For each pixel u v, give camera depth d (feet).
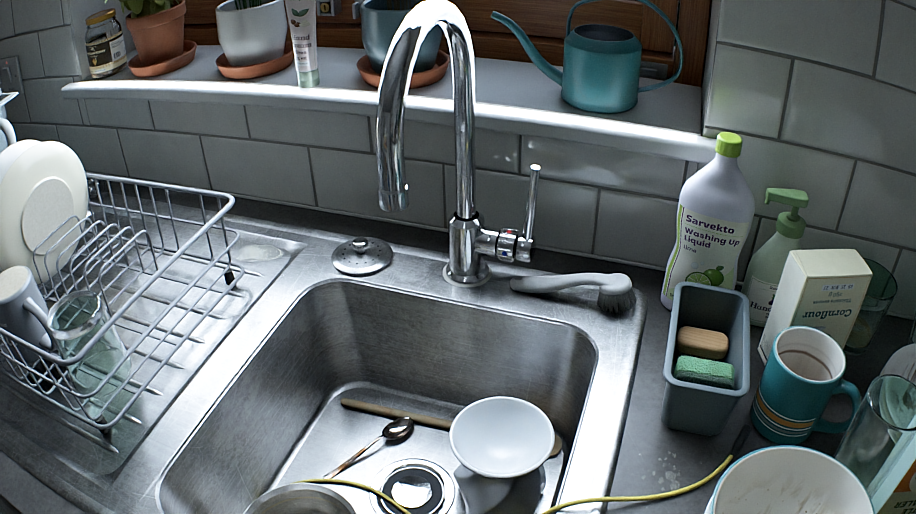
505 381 2.685
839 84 2.003
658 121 2.399
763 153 2.269
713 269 2.290
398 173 1.735
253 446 2.360
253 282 2.689
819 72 2.009
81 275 2.727
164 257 2.846
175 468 1.922
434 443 2.689
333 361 2.861
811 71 2.020
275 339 2.447
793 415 1.838
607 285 2.429
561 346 2.496
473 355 2.664
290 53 2.910
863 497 1.417
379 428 2.753
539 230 2.799
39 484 1.762
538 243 2.840
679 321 2.306
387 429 2.724
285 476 2.538
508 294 2.577
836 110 2.063
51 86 3.257
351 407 2.829
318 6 3.143
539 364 2.579
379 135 1.676
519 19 2.967
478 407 2.331
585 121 2.387
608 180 2.557
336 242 2.880
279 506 2.263
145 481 1.830
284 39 2.911
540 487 2.275
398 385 2.903
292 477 2.535
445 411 2.831
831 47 1.941
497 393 2.735
